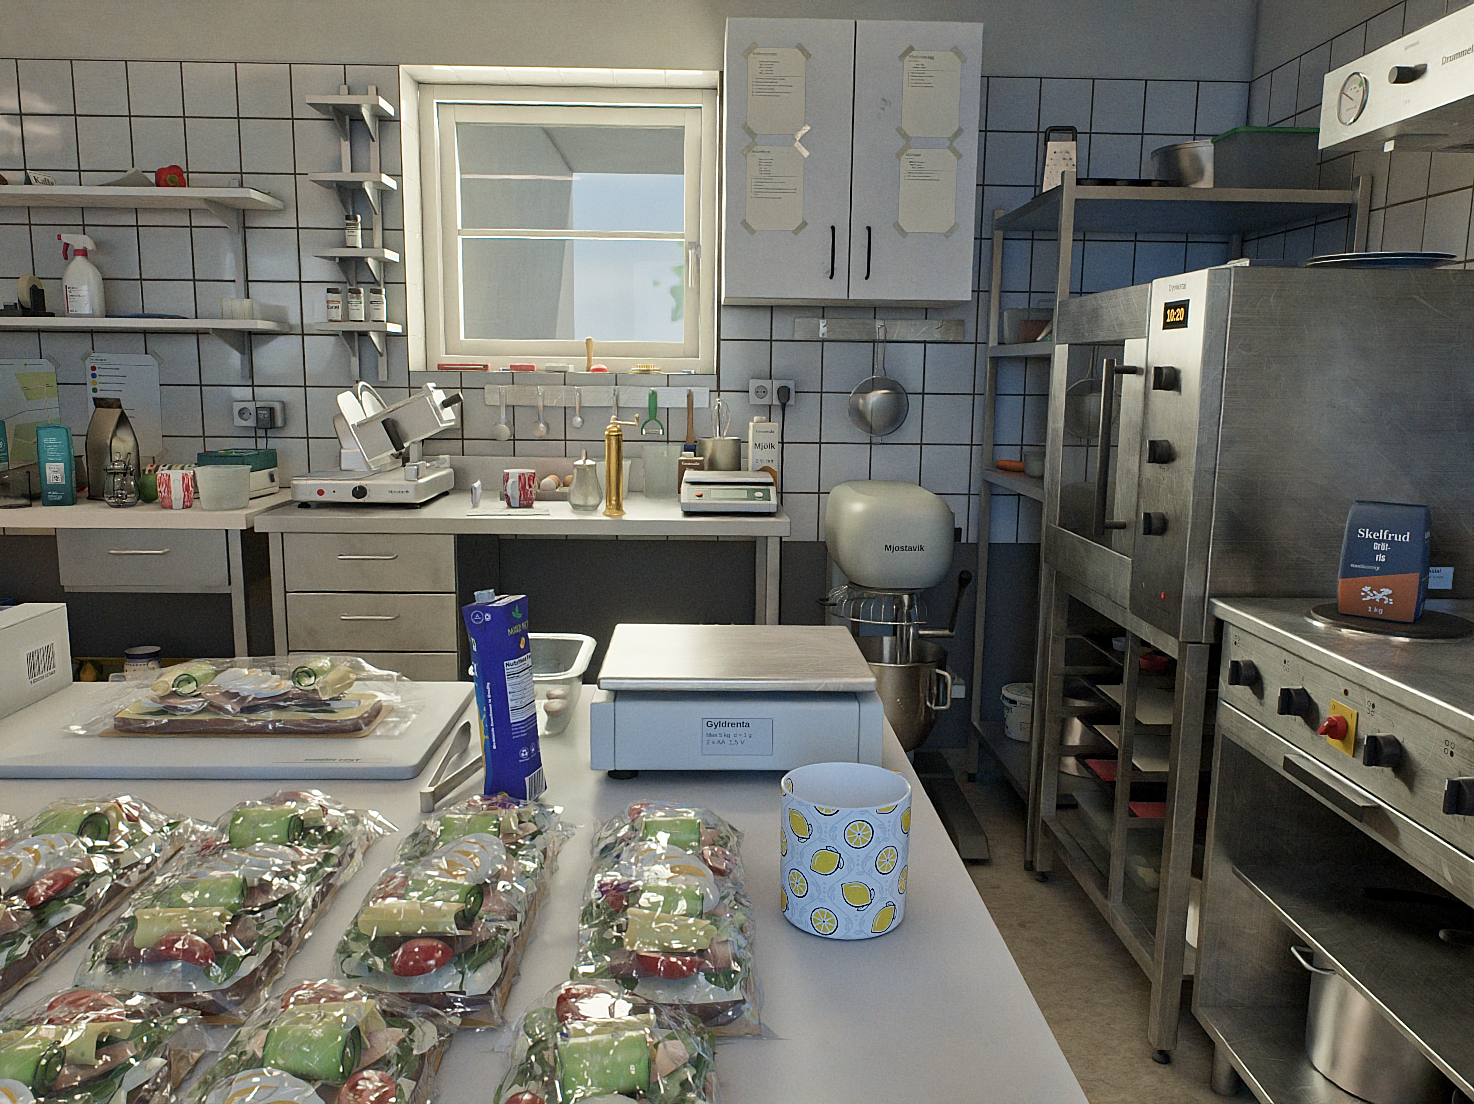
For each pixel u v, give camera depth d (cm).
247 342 329.5
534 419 336.1
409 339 332.6
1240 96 326.3
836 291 299.8
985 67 323.5
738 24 288.5
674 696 94.1
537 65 320.4
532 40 319.3
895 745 104.1
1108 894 236.2
